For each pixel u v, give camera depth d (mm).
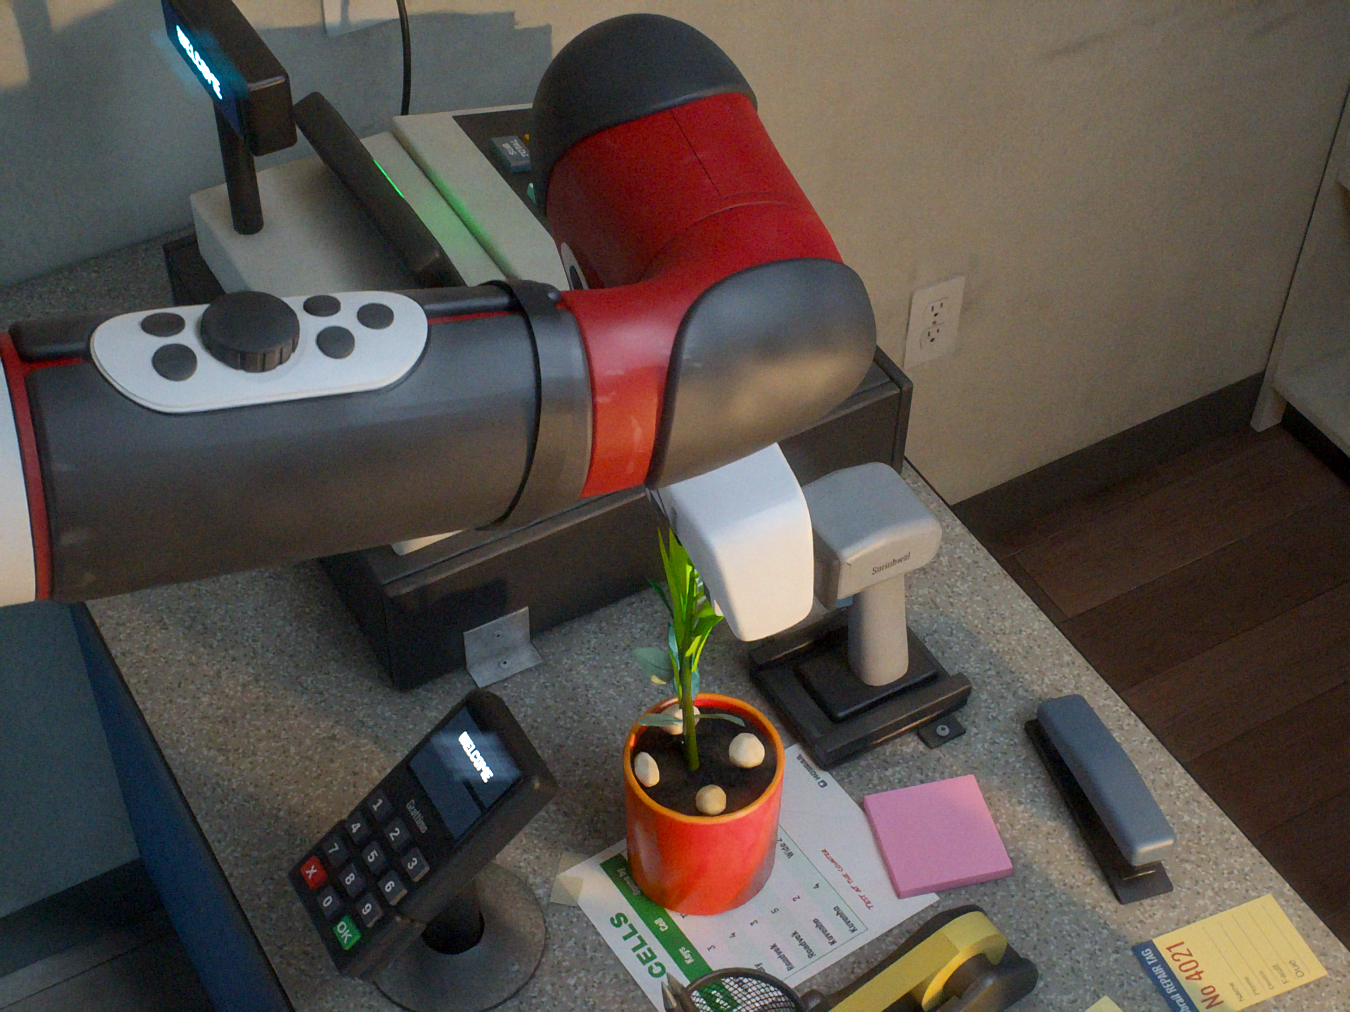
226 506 687
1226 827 1425
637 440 749
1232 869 1402
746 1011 1265
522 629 1503
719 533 948
